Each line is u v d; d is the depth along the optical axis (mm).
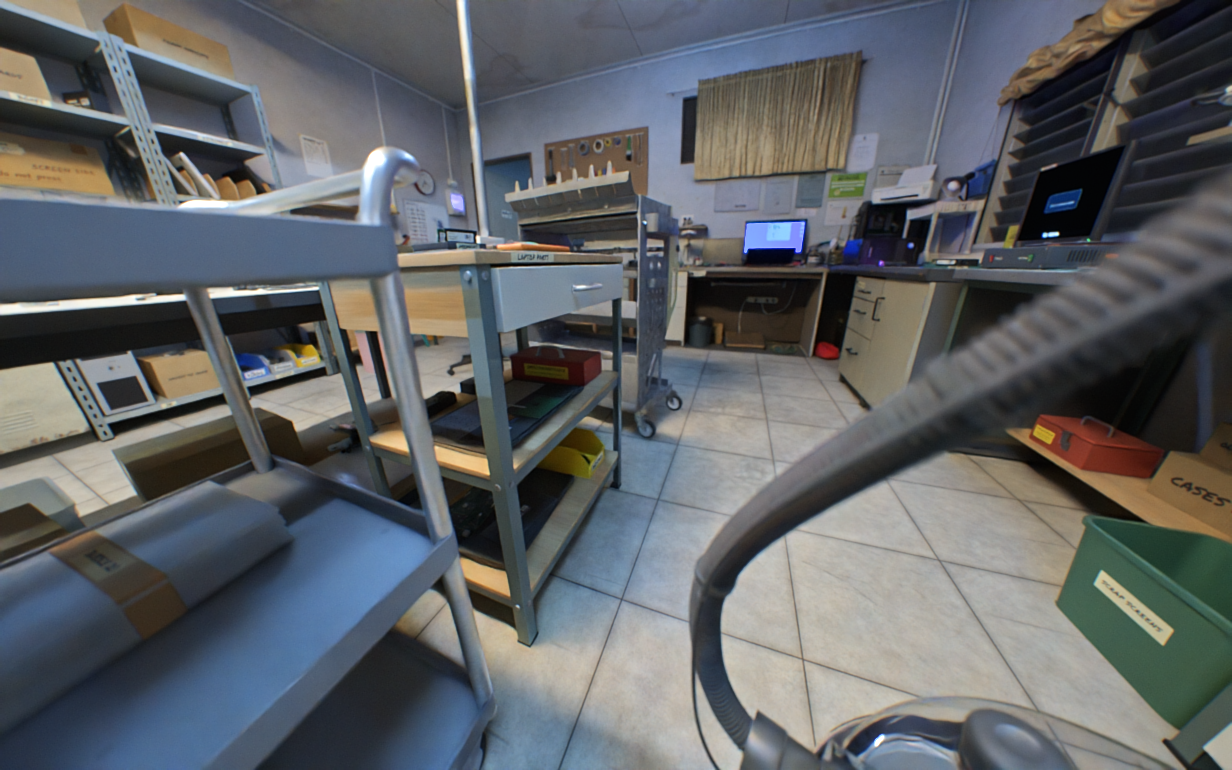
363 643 276
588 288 675
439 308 489
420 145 3511
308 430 1208
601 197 1285
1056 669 604
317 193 355
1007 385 104
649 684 622
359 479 915
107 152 1707
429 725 453
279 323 583
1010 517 991
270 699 216
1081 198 1066
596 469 1085
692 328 3134
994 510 1023
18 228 119
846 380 2126
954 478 1188
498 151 3838
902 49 2367
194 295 421
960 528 960
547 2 2334
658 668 648
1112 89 1202
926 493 1117
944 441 131
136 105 1536
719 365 2625
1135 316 82
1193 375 933
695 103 3015
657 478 1261
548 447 690
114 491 1190
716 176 3063
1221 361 877
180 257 160
